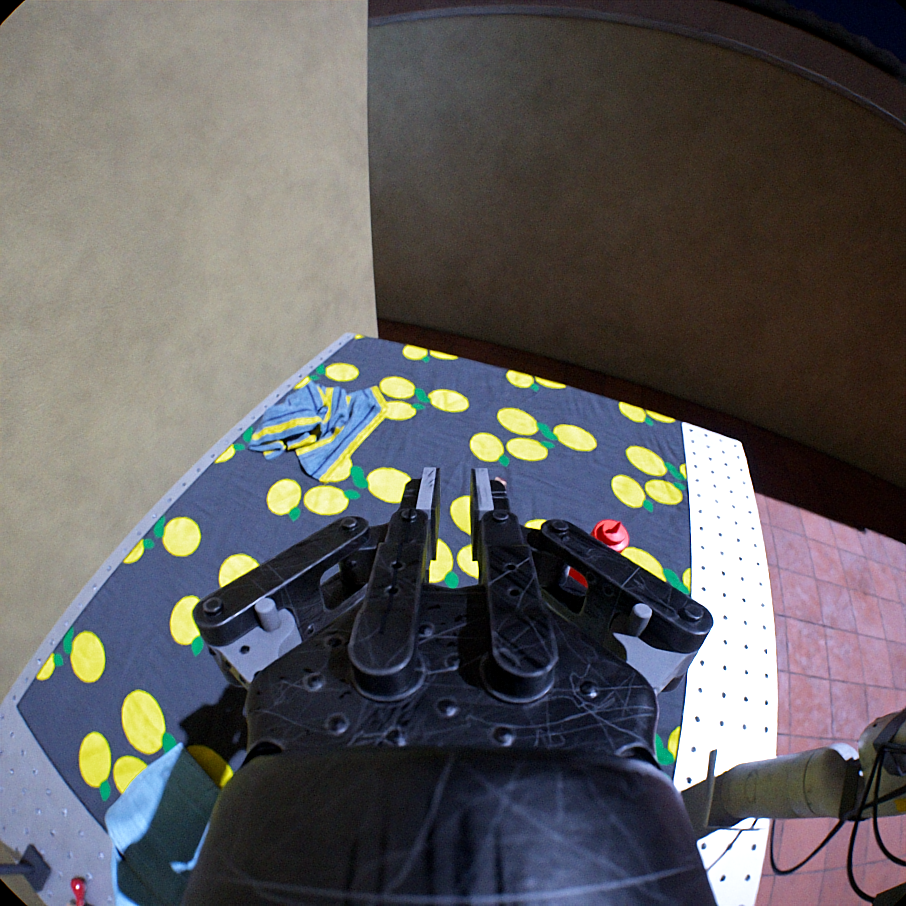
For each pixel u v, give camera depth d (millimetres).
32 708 317
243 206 711
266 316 933
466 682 64
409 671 61
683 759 400
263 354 973
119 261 490
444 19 1397
